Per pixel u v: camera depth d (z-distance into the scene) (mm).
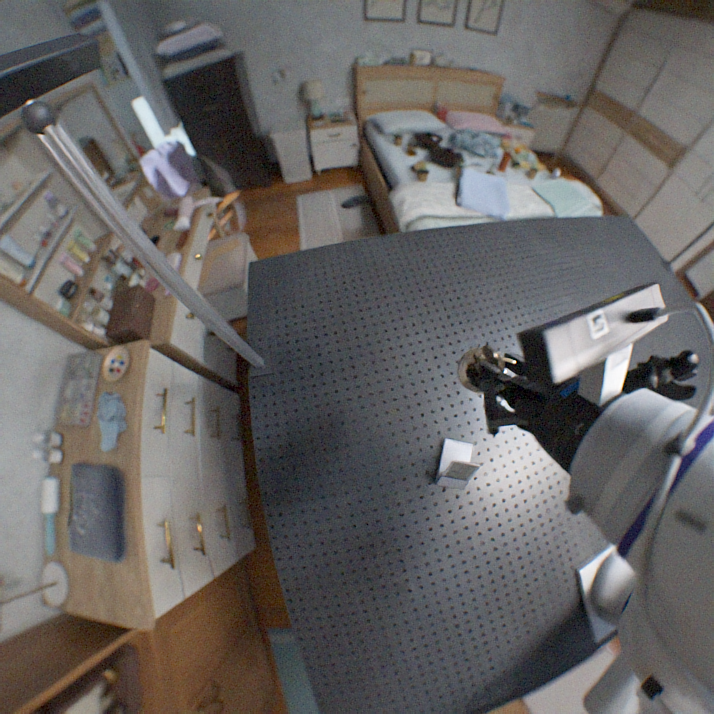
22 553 240
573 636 258
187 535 568
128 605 285
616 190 2294
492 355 282
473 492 466
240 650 540
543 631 279
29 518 298
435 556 400
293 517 441
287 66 1726
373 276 743
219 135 1809
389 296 710
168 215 1113
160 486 553
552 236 857
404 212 1312
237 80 1460
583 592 305
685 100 1101
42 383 483
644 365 429
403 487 478
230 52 1395
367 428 552
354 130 2132
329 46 1647
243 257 1380
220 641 496
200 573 531
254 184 2376
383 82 1908
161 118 1400
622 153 2028
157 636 317
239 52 1483
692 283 1855
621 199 2263
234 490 961
